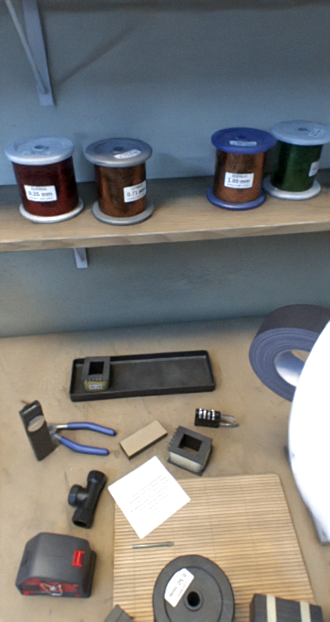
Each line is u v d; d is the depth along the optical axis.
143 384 0.880
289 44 0.669
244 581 0.609
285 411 0.836
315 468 0.124
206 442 0.737
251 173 0.653
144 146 0.626
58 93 0.673
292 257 0.948
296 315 0.466
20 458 0.760
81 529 0.668
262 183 0.746
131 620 0.541
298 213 0.675
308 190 0.717
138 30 0.631
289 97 0.721
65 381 0.892
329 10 0.646
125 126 0.718
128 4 0.609
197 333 1.003
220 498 0.700
